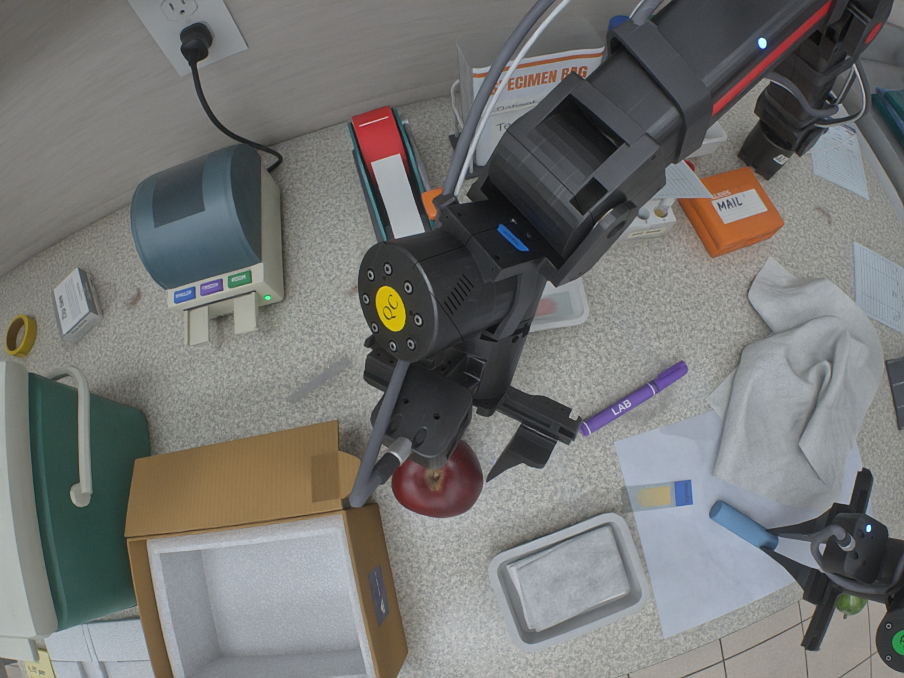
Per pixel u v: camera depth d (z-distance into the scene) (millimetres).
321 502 335
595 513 426
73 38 292
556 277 235
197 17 339
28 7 224
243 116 494
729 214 447
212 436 469
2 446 264
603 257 483
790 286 453
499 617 410
